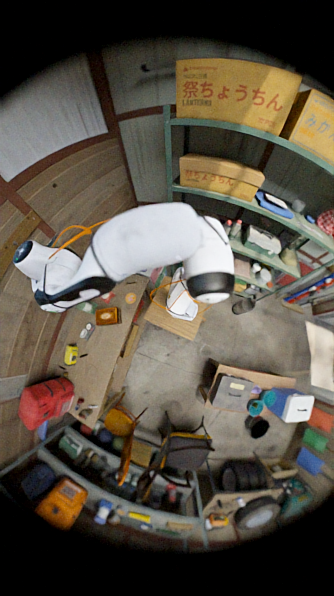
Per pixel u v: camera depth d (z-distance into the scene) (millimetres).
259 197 540
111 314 819
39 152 239
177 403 1264
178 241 144
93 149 449
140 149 645
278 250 765
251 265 1341
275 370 1300
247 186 469
